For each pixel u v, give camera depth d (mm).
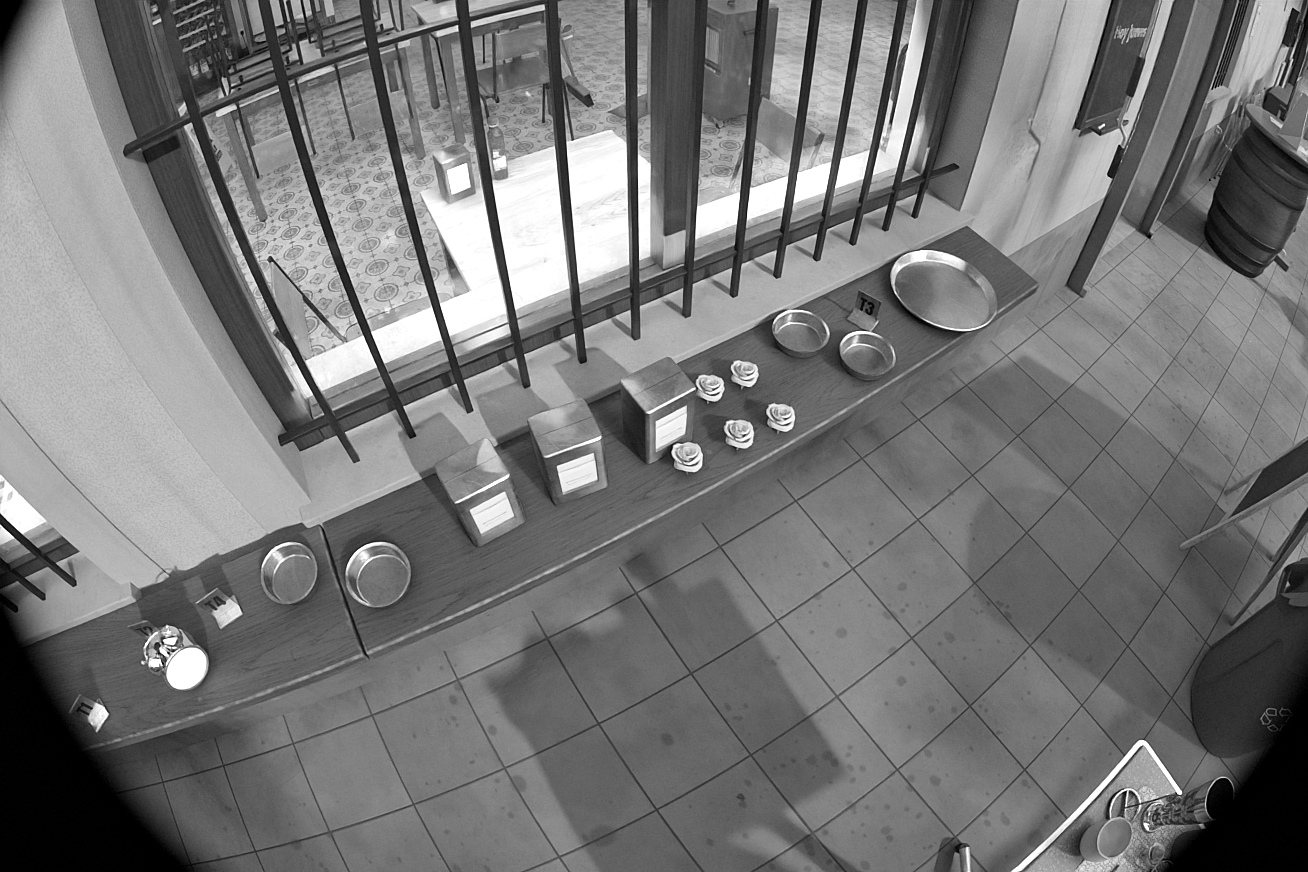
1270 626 1154
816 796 1394
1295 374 2457
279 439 959
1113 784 772
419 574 962
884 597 1823
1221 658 1350
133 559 817
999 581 1835
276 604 886
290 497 978
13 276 470
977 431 2263
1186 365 2505
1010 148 1640
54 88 403
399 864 1173
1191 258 3137
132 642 765
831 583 1863
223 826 1108
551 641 1716
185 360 712
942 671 1637
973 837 1246
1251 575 1693
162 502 812
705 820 1353
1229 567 1740
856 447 2219
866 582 1862
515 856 1245
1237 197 2877
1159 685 1477
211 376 753
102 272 563
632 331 1303
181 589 866
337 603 906
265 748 1339
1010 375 2458
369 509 1038
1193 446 2168
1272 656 1070
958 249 1587
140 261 594
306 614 883
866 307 1363
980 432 2260
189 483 830
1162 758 1285
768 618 1786
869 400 1264
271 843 1119
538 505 1069
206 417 783
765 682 1644
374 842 1207
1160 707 1419
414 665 1620
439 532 1020
